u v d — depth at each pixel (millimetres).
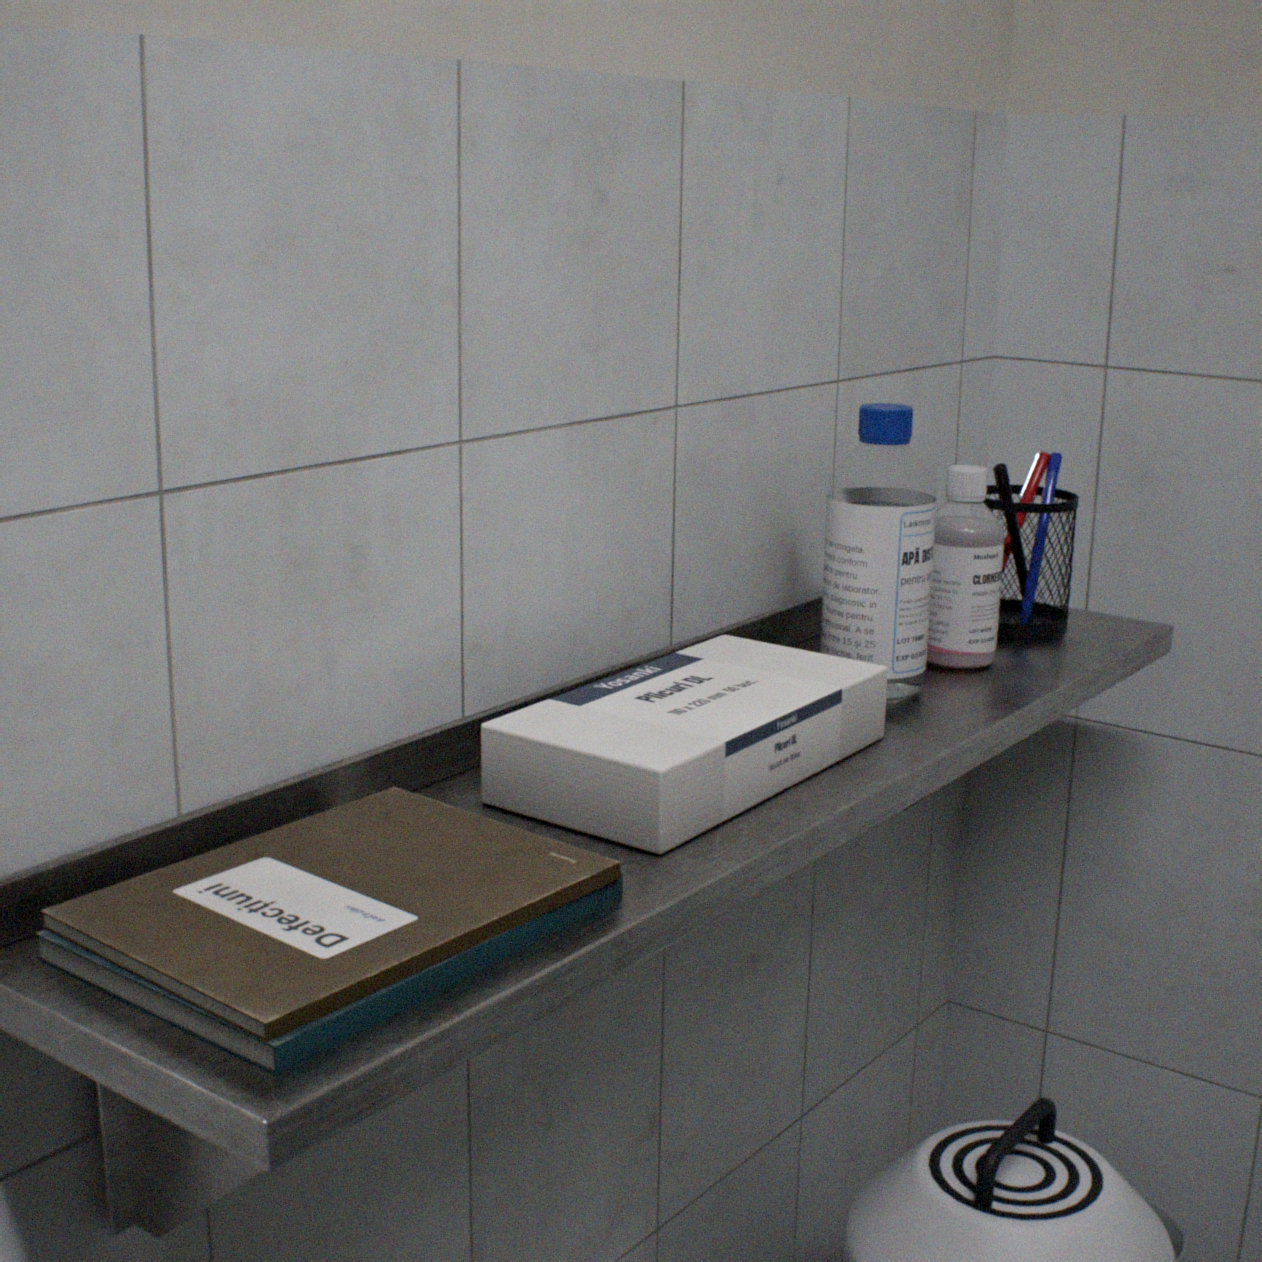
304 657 853
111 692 760
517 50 901
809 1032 1369
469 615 949
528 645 996
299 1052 628
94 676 751
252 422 800
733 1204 1317
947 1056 1599
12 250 682
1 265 679
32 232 688
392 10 825
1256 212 1276
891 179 1244
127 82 711
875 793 926
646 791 827
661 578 1093
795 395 1186
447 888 740
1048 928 1507
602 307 997
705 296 1079
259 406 802
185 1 727
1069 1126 1533
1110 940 1472
